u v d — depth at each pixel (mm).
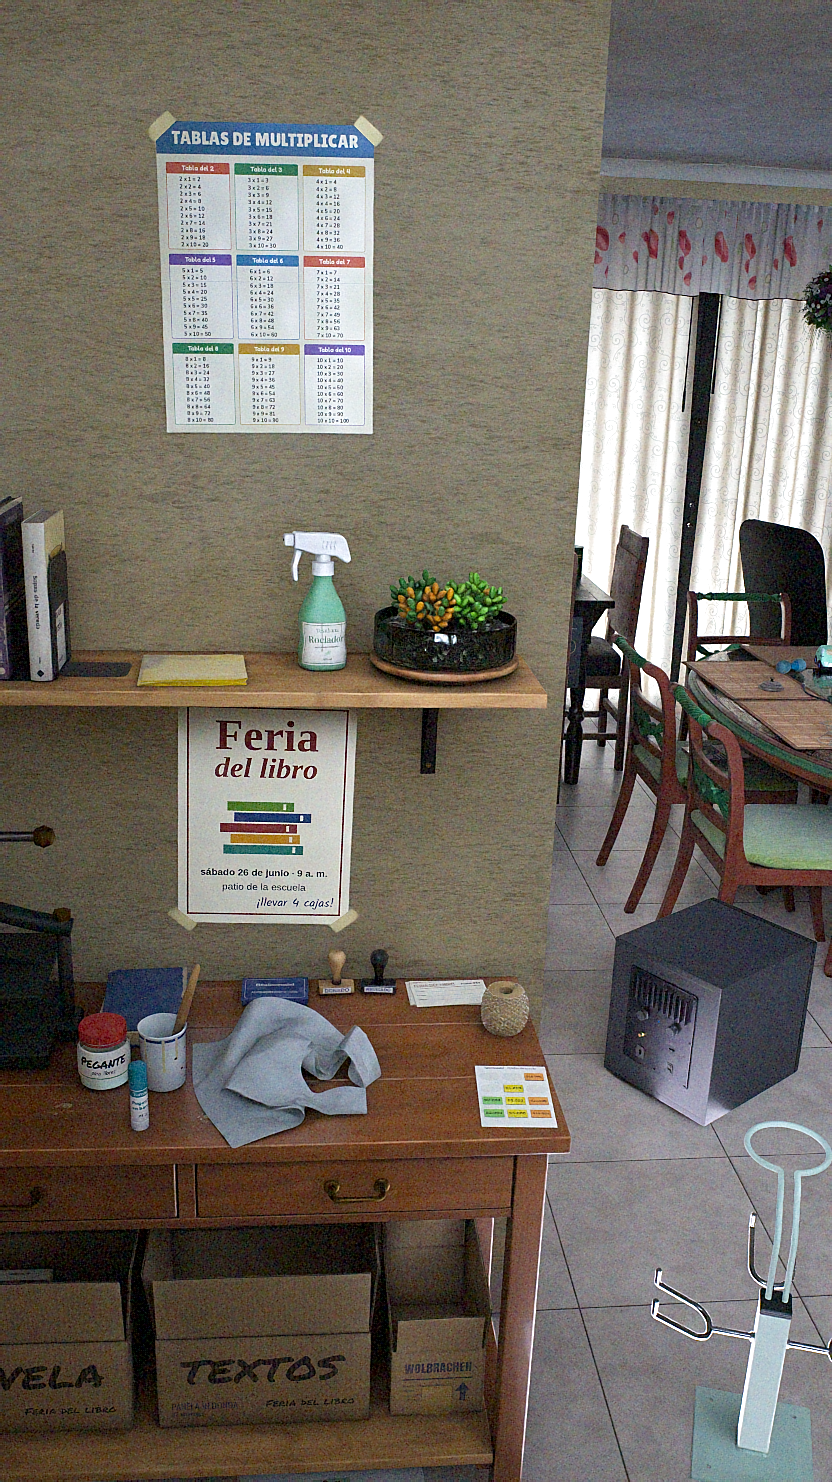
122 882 2020
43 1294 1800
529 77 1703
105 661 1832
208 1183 1689
